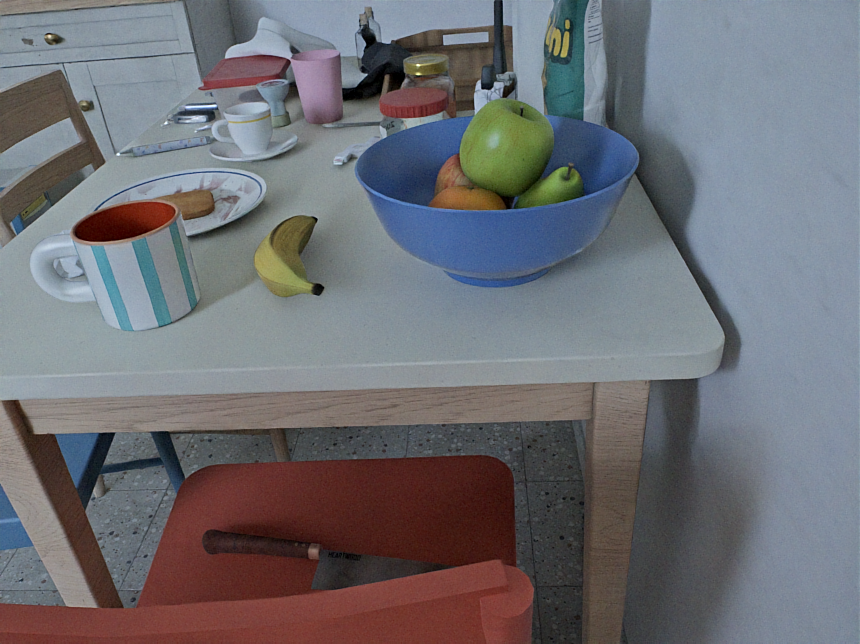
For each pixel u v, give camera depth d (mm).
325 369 537
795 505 465
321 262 682
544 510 1373
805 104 428
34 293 670
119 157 1007
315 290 579
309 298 624
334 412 633
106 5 1942
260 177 836
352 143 983
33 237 784
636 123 882
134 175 936
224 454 1574
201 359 555
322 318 594
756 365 524
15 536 868
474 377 535
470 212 511
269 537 759
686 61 664
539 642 1138
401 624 312
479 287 620
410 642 320
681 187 699
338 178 871
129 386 553
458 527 778
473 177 589
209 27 2151
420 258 582
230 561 759
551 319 568
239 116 915
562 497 1398
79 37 2026
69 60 2054
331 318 593
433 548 756
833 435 410
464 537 765
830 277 407
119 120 2151
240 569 749
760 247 508
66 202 869
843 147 386
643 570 941
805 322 441
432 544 760
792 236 454
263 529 794
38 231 798
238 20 2370
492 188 589
